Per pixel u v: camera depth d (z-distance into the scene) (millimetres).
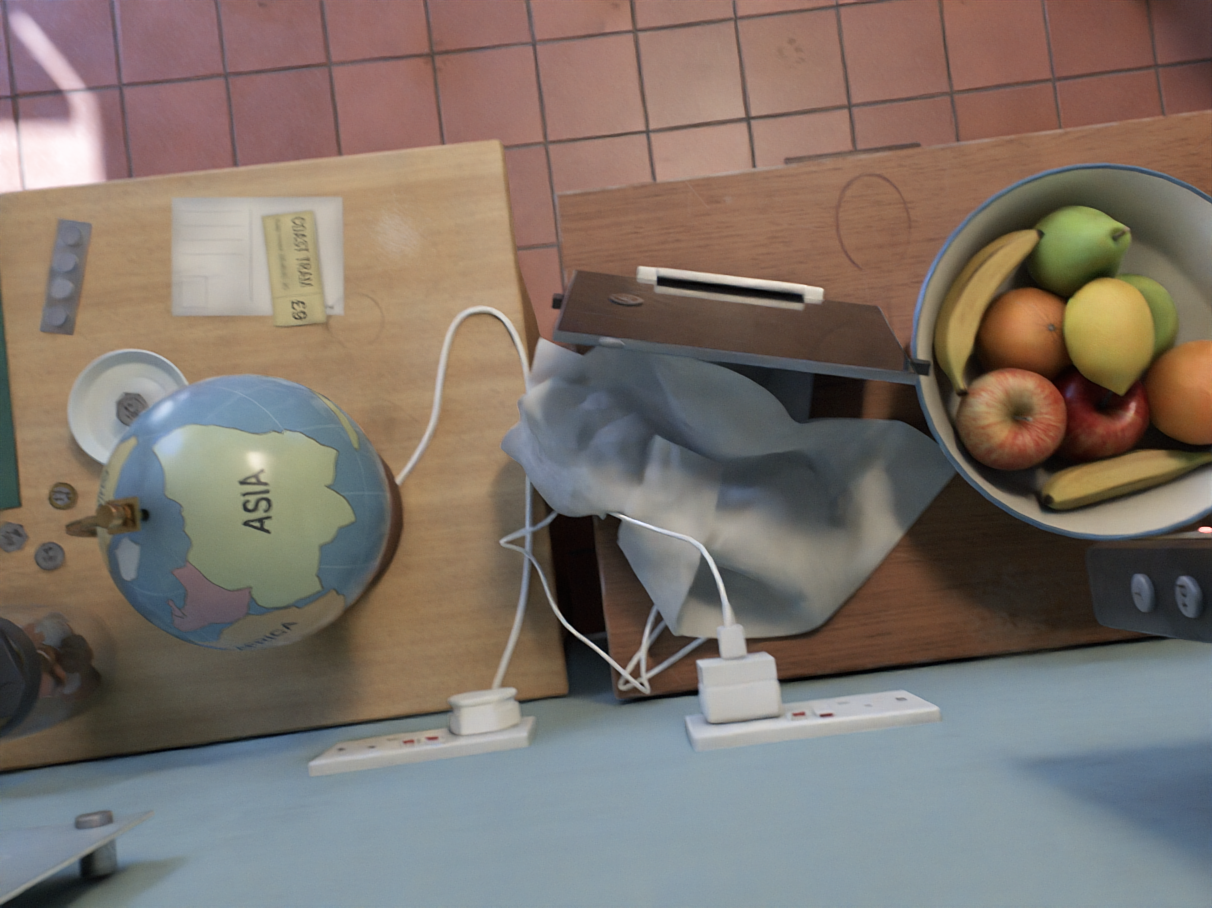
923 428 969
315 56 1860
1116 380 867
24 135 1846
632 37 1867
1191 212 906
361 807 669
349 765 804
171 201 1078
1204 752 555
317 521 810
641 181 1850
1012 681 836
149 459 799
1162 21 1876
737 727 722
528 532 1000
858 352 838
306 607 830
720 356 808
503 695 845
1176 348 893
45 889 573
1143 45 1873
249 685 1046
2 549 1053
